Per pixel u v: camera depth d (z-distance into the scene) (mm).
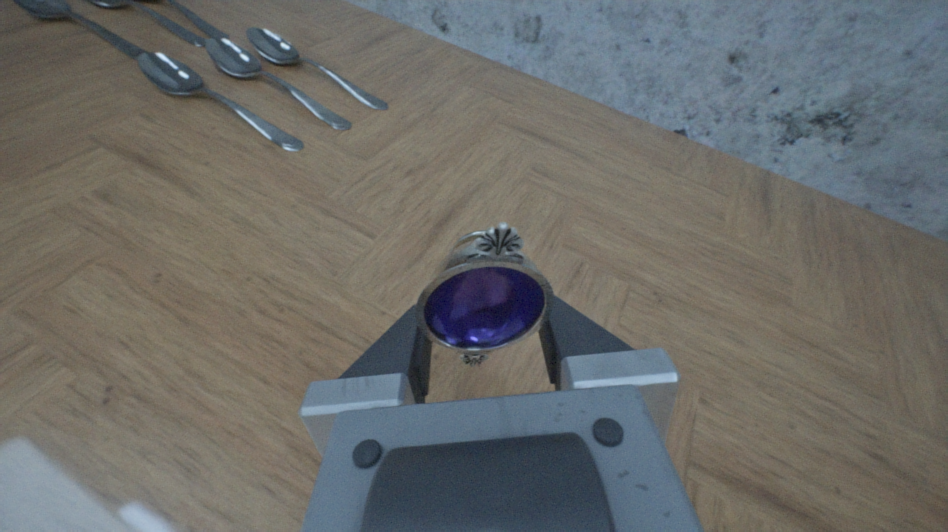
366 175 385
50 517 194
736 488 254
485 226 367
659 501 74
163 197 329
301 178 369
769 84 460
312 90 463
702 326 333
